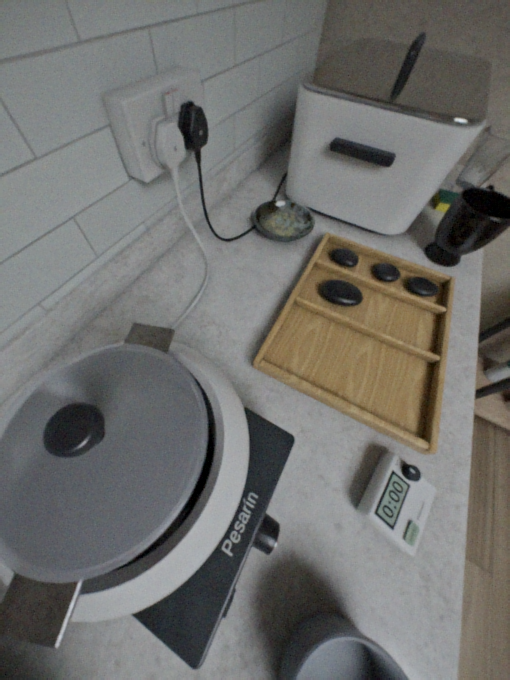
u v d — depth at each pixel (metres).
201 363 0.229
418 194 0.437
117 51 0.271
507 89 0.603
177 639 0.164
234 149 0.545
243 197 0.587
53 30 0.221
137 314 0.404
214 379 0.221
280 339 0.382
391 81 0.418
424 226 0.559
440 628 0.235
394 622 0.236
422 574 0.255
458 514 0.282
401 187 0.437
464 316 0.431
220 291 0.436
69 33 0.231
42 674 0.211
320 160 0.467
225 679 0.214
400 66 0.468
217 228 0.524
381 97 0.375
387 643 0.229
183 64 0.348
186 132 0.342
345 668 0.216
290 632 0.230
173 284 0.440
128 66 0.287
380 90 0.392
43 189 0.267
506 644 0.848
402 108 0.365
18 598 0.133
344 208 0.514
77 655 0.217
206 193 0.511
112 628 0.226
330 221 0.554
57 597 0.134
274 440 0.229
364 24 0.635
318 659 0.218
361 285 0.447
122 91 0.283
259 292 0.439
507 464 1.140
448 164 0.396
